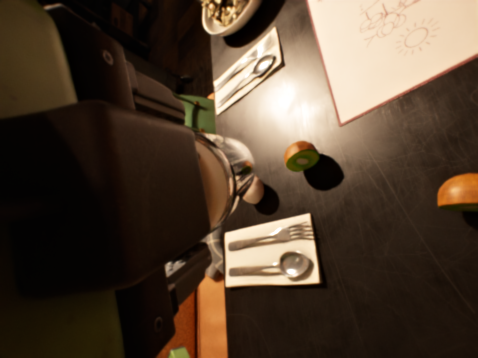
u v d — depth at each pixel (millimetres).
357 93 433
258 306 482
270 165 530
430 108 360
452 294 310
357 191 401
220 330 948
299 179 475
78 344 57
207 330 991
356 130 422
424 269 329
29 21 60
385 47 418
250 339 481
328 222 422
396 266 349
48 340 53
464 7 365
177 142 65
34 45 60
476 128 326
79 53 71
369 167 397
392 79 400
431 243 330
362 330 362
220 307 969
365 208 389
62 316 55
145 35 3394
